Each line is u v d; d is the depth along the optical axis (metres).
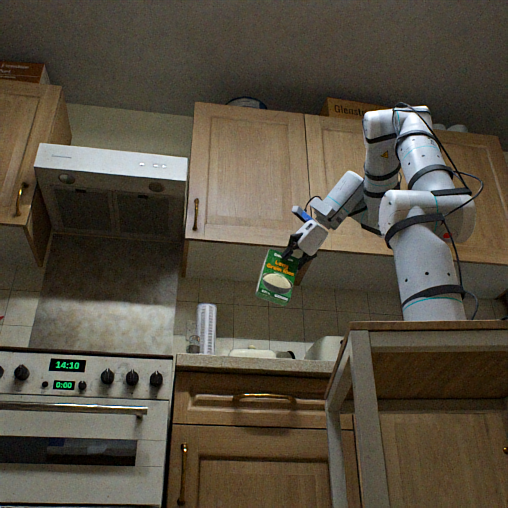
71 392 1.359
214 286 2.253
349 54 2.390
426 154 1.333
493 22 2.248
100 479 1.263
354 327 0.875
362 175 2.271
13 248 2.043
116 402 1.358
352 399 1.244
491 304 2.423
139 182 1.970
